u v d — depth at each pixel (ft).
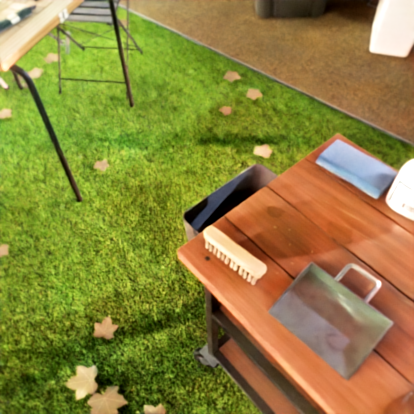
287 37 8.936
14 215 6.250
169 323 5.177
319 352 2.432
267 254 2.845
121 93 7.897
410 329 2.509
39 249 5.848
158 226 6.038
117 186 6.556
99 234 6.000
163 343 5.047
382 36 8.210
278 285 2.699
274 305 2.596
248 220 3.012
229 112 7.482
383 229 2.945
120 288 5.458
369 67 8.242
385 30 8.100
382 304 2.608
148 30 9.267
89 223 6.127
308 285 2.684
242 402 4.634
